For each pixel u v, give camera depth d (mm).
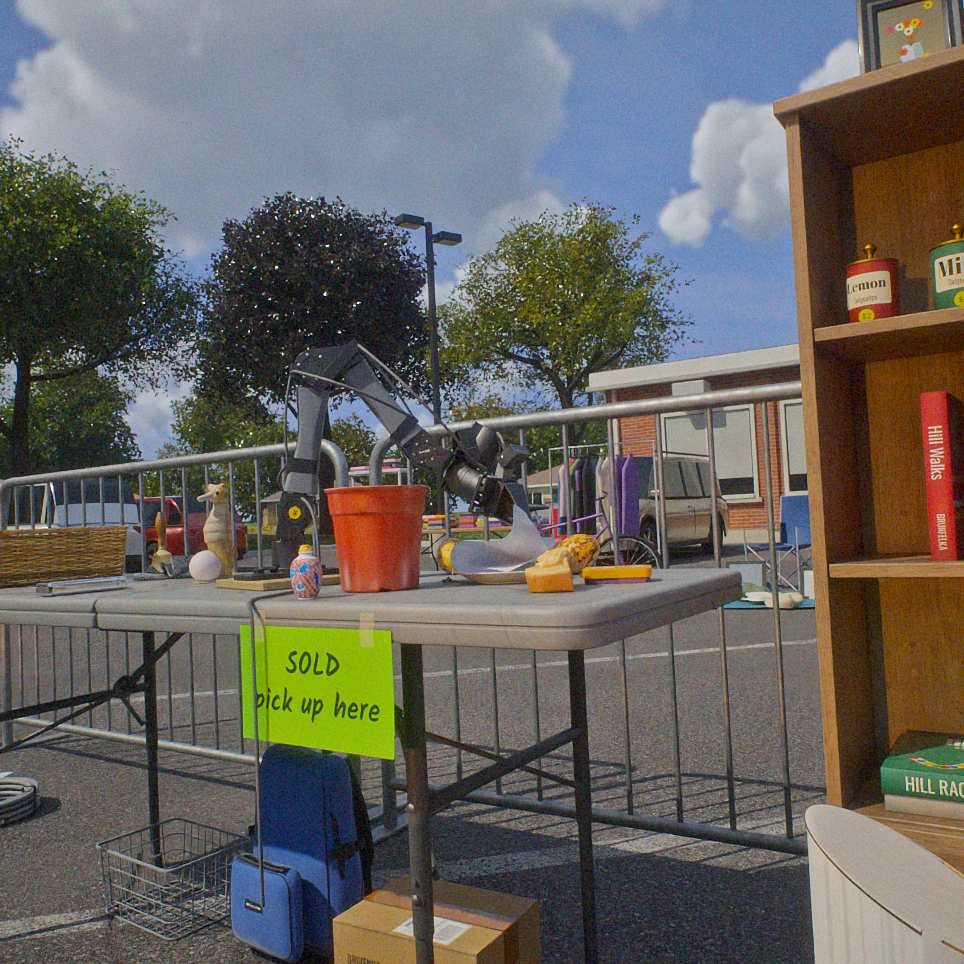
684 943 1703
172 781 2987
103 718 4079
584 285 29771
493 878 2054
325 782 1705
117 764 3244
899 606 1364
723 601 1346
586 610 986
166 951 1772
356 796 1800
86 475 3212
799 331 1199
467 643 1046
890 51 1241
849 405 1373
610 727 3447
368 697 1128
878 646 1381
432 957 1159
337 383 1511
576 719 1552
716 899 1888
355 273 36216
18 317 26738
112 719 4047
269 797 1787
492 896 1610
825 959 954
